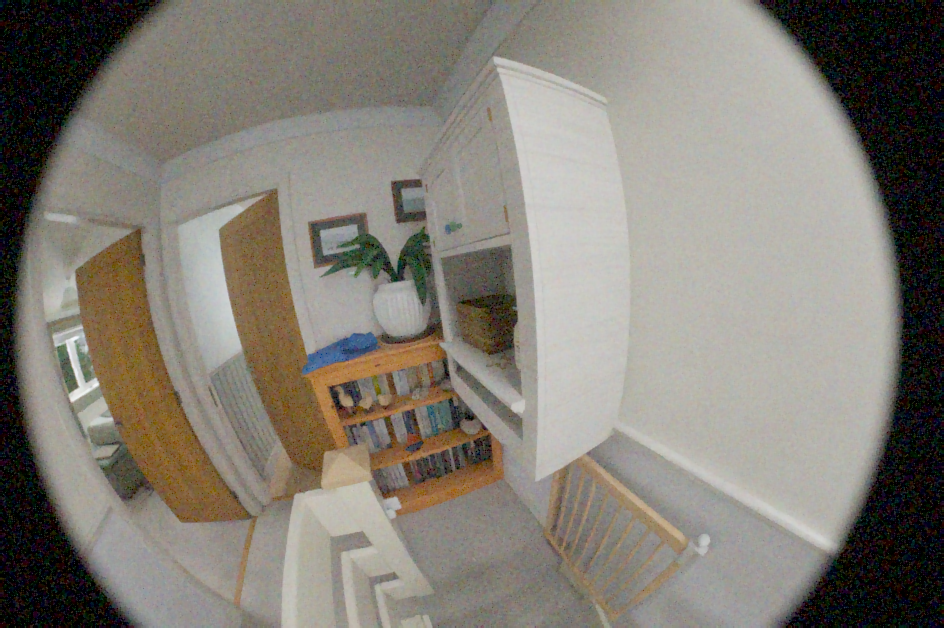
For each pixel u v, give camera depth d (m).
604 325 0.489
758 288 0.228
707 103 0.186
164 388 0.774
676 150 0.295
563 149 0.372
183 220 0.807
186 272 1.015
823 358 0.109
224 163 0.823
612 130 0.406
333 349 1.080
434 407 1.361
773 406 0.203
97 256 0.405
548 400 0.468
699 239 0.320
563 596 0.747
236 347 1.597
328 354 1.026
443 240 0.768
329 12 0.319
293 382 1.365
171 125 0.402
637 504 0.452
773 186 0.148
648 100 0.291
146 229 0.611
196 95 0.363
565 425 0.508
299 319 1.179
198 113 0.462
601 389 0.532
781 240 0.166
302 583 0.276
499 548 0.990
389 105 1.011
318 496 0.495
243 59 0.349
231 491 1.024
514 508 1.234
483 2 0.383
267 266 1.166
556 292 0.421
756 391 0.242
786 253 0.162
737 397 0.281
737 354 0.282
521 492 1.268
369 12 0.372
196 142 0.626
